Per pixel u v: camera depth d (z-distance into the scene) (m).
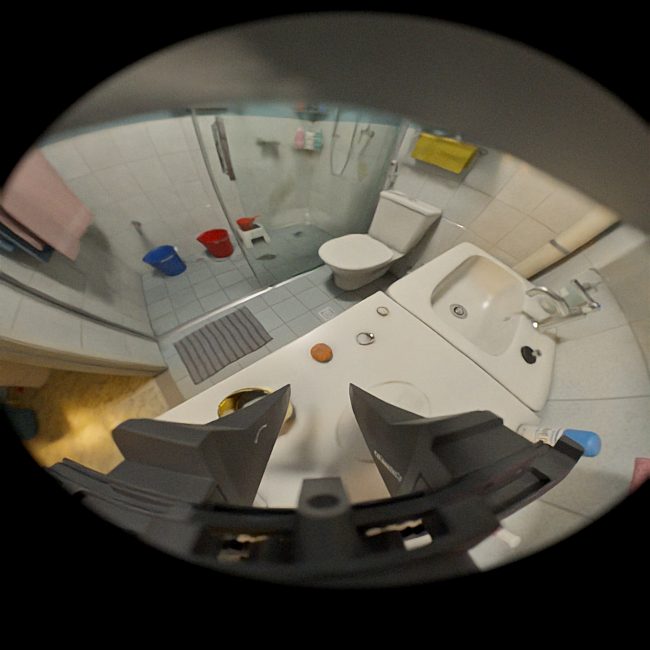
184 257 1.234
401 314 0.258
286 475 0.106
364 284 1.329
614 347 0.150
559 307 0.241
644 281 0.147
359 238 1.050
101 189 0.436
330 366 0.191
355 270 0.892
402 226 0.939
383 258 0.957
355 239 1.034
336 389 0.175
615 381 0.114
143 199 0.666
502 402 0.185
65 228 0.284
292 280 1.280
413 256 1.231
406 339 0.231
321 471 0.114
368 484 0.109
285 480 0.102
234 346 0.886
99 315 0.464
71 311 0.316
